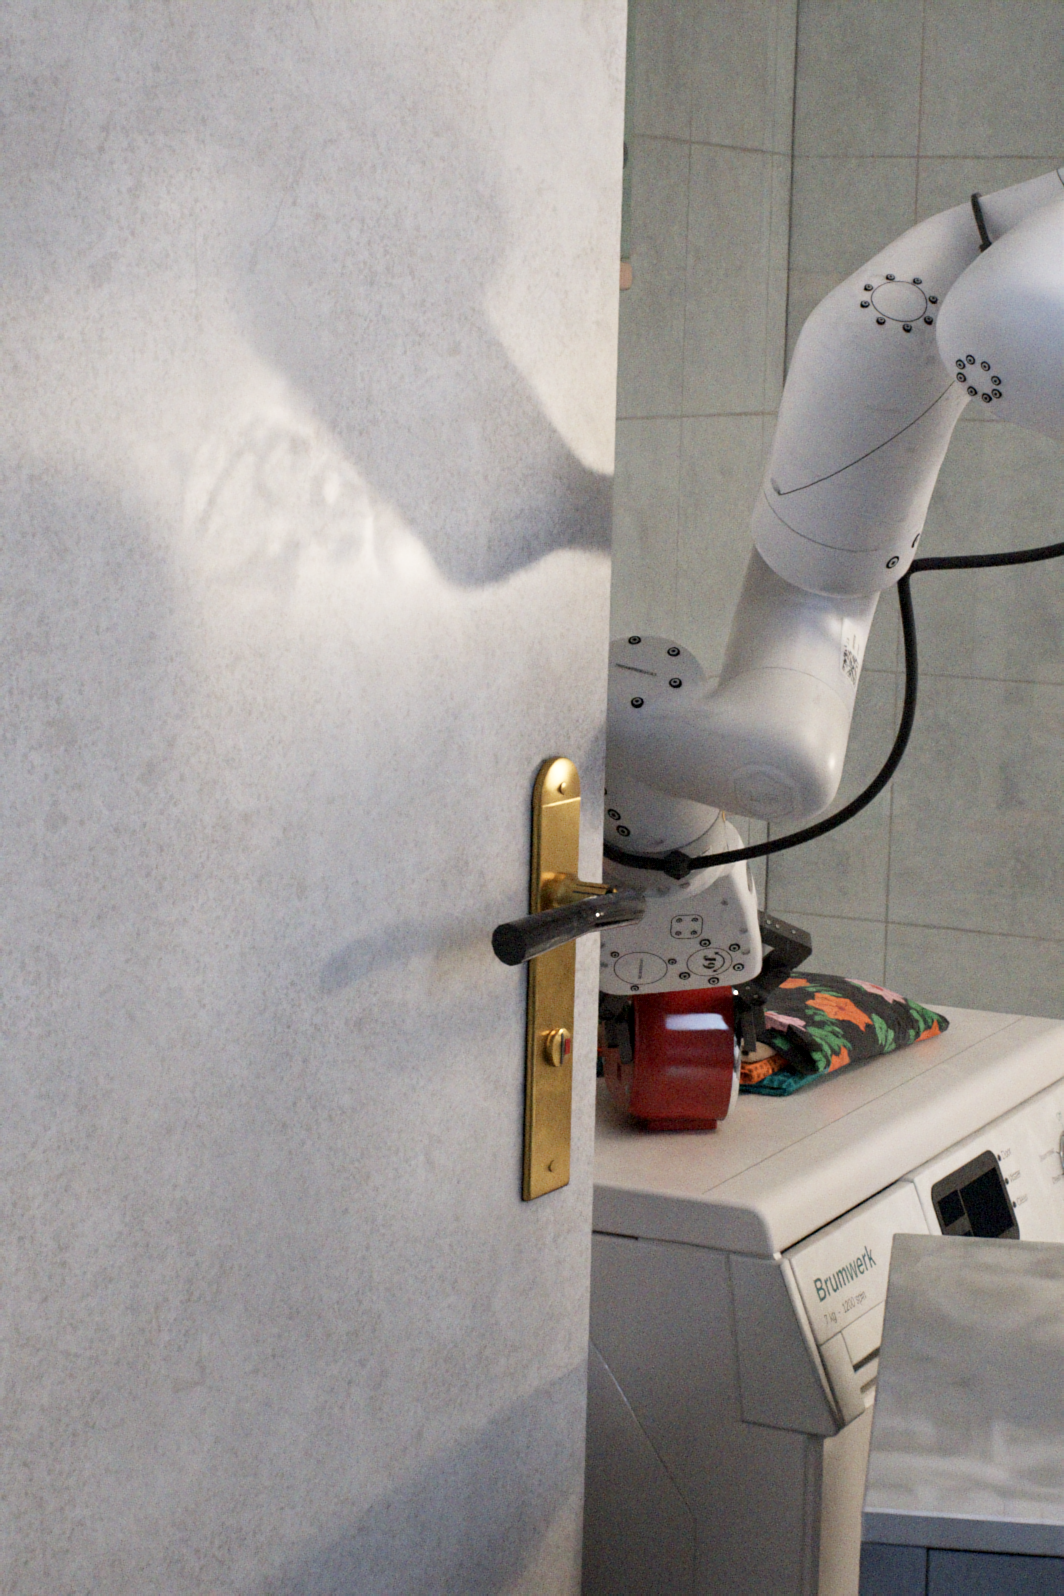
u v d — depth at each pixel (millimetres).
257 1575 1560
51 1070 1391
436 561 1613
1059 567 3293
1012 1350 1704
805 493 1685
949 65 3284
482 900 1679
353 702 1562
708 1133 2086
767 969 2024
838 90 3335
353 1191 1601
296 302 1492
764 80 3285
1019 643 3320
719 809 1913
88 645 1386
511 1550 1766
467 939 1670
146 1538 1481
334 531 1535
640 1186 1956
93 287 1368
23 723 1355
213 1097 1494
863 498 1675
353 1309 1610
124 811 1418
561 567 1716
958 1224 2148
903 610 1846
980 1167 2207
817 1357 1922
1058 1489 1502
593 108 1701
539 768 1716
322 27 1490
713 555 3272
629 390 3067
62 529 1365
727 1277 1937
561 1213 1779
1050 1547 1463
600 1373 1977
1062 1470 1527
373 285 1544
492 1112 1707
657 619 3166
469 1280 1703
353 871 1575
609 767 1856
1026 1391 1639
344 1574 1626
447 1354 1691
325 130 1499
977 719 3347
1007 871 3352
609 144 1719
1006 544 3314
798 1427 1926
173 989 1460
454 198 1597
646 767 1844
